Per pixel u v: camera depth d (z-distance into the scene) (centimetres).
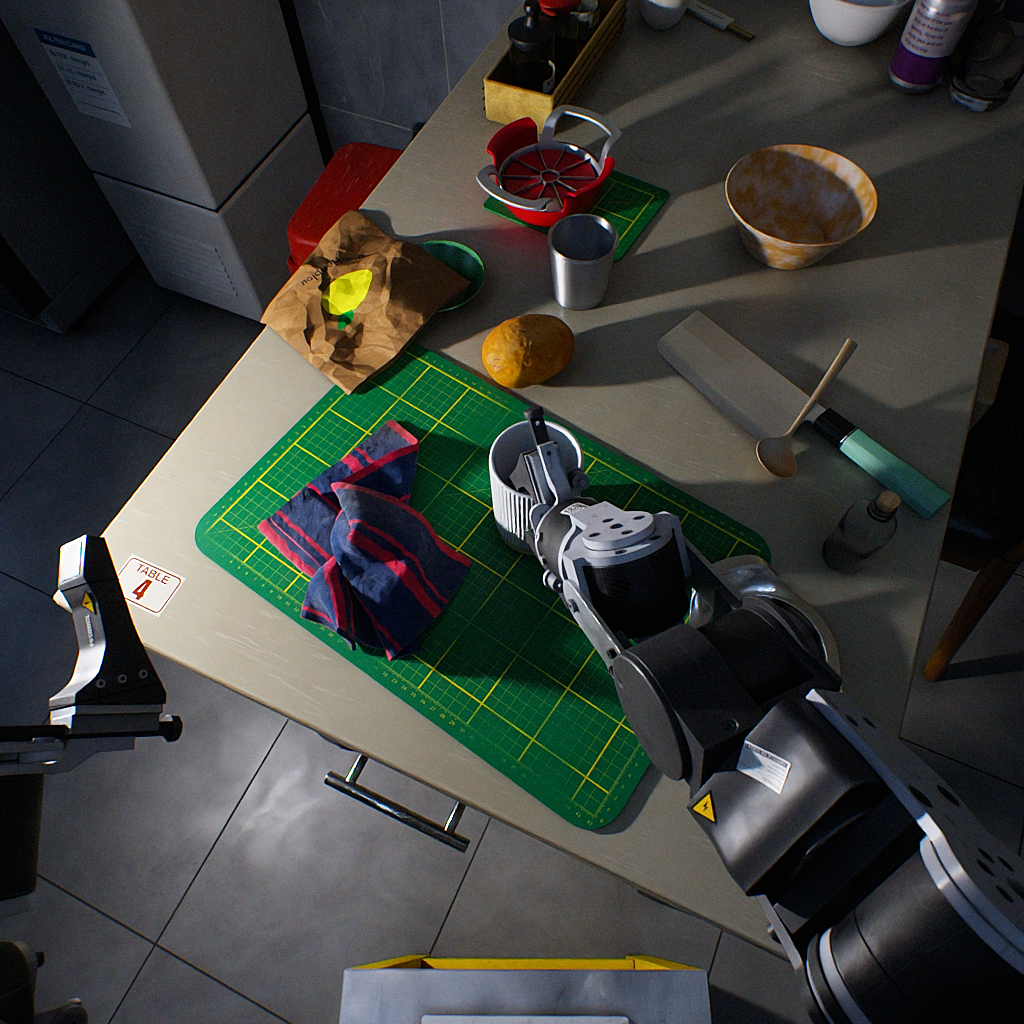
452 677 62.7
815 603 65.2
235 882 123.9
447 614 65.3
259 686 63.0
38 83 149.5
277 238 168.5
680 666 34.2
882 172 90.2
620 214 87.6
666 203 88.7
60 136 157.6
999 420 107.2
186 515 70.8
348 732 61.1
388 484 70.0
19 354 177.5
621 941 118.5
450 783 59.0
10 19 128.3
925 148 91.9
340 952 118.8
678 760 33.9
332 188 134.7
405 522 64.9
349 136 170.7
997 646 138.9
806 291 81.7
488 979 75.9
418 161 93.2
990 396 98.3
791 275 82.9
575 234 79.3
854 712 32.1
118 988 117.3
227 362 174.7
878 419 73.8
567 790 58.3
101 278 179.8
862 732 30.6
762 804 30.6
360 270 83.6
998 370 100.2
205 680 139.8
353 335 79.6
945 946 25.0
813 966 28.6
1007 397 109.1
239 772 132.0
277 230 167.5
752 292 81.9
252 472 72.5
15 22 128.4
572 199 82.5
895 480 68.1
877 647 63.2
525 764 59.3
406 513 65.8
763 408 73.8
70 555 36.2
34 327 181.3
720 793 32.2
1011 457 104.5
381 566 63.7
